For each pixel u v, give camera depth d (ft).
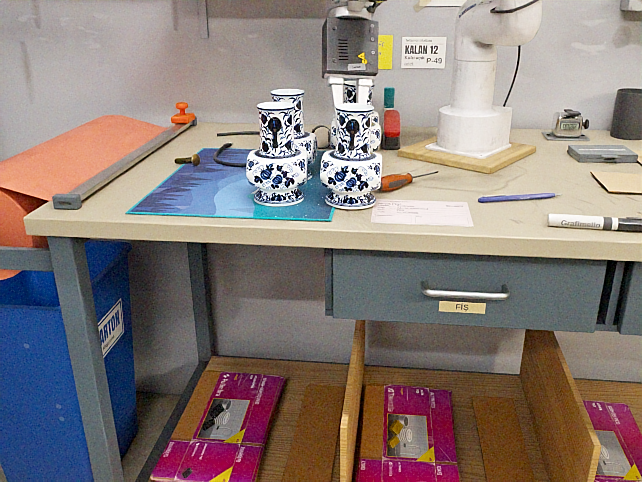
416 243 2.906
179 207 3.200
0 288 5.050
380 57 4.803
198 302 5.594
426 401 5.022
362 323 4.924
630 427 4.739
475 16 3.674
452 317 3.201
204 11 4.820
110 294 4.914
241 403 4.968
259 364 5.669
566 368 4.095
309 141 3.494
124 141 4.431
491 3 3.607
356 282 3.191
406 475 4.278
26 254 3.337
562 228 2.927
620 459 4.426
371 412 4.899
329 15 3.252
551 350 4.413
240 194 3.386
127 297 5.255
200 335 5.729
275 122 3.031
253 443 4.543
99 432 3.685
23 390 4.585
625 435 4.657
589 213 3.109
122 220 3.060
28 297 5.420
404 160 4.027
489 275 3.086
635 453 4.481
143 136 4.628
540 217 3.062
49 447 4.815
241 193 3.402
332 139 3.774
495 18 3.543
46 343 4.362
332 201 3.194
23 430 4.768
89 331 3.442
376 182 3.074
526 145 4.185
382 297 3.206
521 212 3.128
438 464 4.373
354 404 4.255
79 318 3.384
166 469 4.305
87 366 3.505
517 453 4.563
